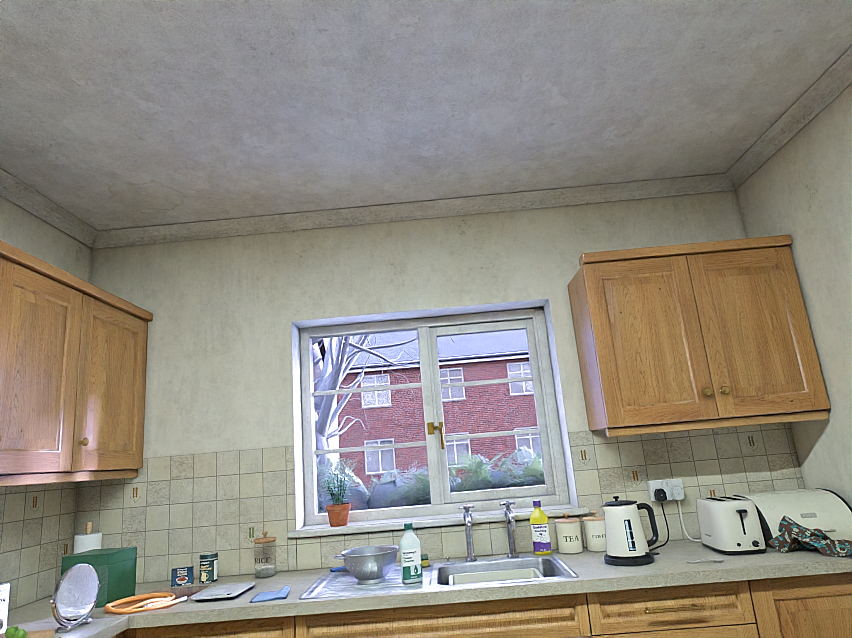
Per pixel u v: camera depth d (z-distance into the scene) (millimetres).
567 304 2769
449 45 1789
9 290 1911
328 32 1694
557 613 1919
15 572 2226
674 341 2383
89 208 2649
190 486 2625
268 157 2344
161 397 2739
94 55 1707
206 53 1737
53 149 2164
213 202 2691
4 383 1863
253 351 2775
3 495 2201
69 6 1526
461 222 2893
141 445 2656
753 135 2491
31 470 1940
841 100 2106
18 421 1901
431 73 1913
